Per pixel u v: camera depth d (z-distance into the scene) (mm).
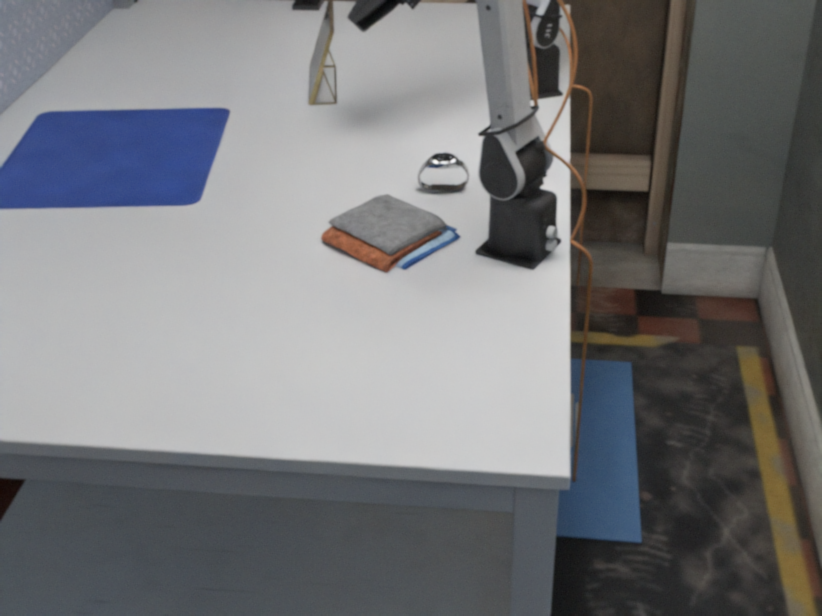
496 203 1474
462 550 1835
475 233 1566
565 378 1277
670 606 2028
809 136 2468
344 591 1766
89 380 1294
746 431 2438
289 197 1672
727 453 2379
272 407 1244
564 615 2016
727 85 2608
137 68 2140
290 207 1645
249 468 1184
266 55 2184
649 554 2137
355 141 1836
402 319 1387
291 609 1737
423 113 1927
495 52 1372
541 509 1179
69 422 1229
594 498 2265
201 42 2255
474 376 1284
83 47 2246
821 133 2358
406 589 1766
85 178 1739
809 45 2517
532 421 1212
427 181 1706
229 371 1303
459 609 1729
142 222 1616
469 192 1672
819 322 2286
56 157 1806
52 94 2038
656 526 2200
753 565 2107
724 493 2275
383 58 2156
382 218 1542
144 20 2380
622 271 3015
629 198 3042
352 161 1772
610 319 2820
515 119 1410
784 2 2487
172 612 1737
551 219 1486
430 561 1816
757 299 2883
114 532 1888
